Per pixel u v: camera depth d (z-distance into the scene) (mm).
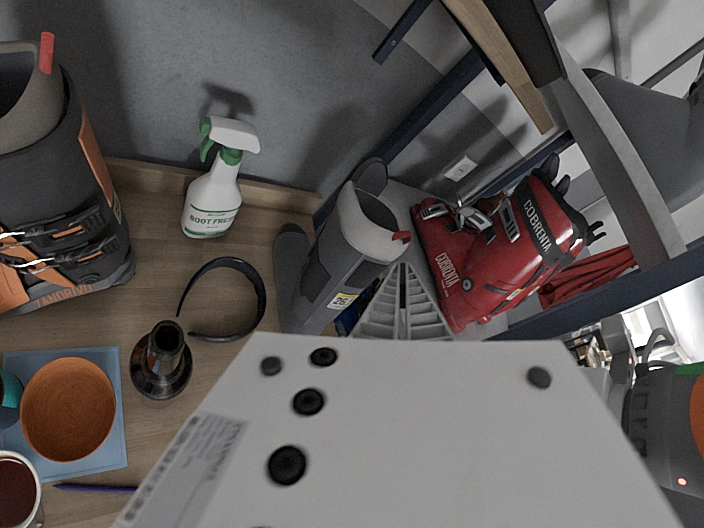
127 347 381
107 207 266
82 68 288
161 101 381
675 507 888
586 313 310
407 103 541
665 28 442
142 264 439
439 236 627
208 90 397
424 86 512
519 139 744
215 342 467
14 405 231
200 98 403
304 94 462
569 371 60
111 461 310
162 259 465
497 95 573
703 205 1080
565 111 556
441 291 627
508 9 179
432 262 643
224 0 296
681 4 384
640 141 308
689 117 260
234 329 506
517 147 779
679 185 275
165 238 481
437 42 431
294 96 460
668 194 290
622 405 213
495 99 583
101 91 326
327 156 619
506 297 531
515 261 492
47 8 213
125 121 383
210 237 534
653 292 251
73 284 290
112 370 355
